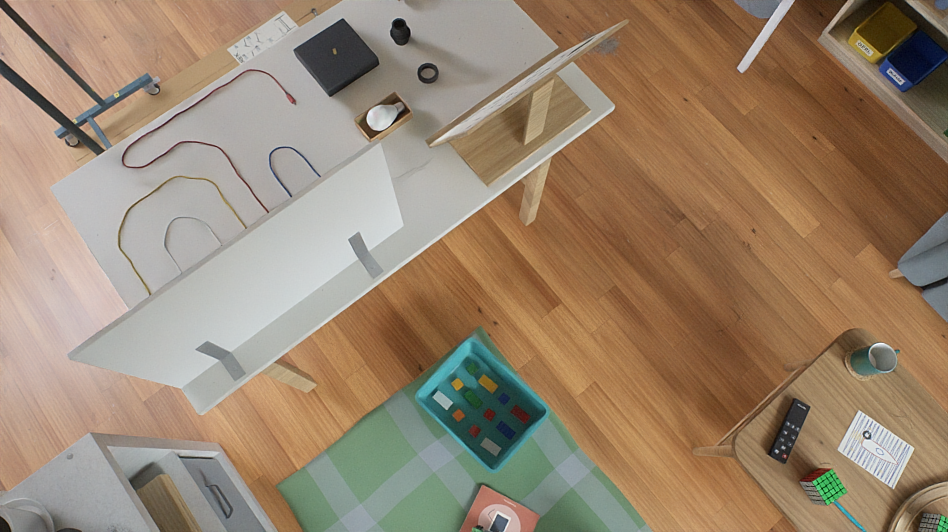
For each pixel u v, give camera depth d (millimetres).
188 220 1536
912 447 1719
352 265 1513
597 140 2467
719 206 2399
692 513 2088
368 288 1500
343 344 2223
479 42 1694
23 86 1351
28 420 2127
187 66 2524
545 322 2260
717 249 2350
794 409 1727
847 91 2554
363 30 1698
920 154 2481
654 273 2319
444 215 1553
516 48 1691
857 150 2479
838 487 1621
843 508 1663
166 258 1508
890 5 2499
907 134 2505
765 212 2396
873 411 1746
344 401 2169
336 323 2244
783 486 1686
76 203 1543
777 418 1736
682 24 2627
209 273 1104
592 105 1647
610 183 2416
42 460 2092
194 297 1136
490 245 2337
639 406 2184
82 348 1026
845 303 2302
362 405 2166
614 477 2116
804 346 2254
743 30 2625
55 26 2568
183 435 2125
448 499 2083
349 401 2169
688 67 2569
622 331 2256
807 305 2297
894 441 1723
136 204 1546
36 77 2499
